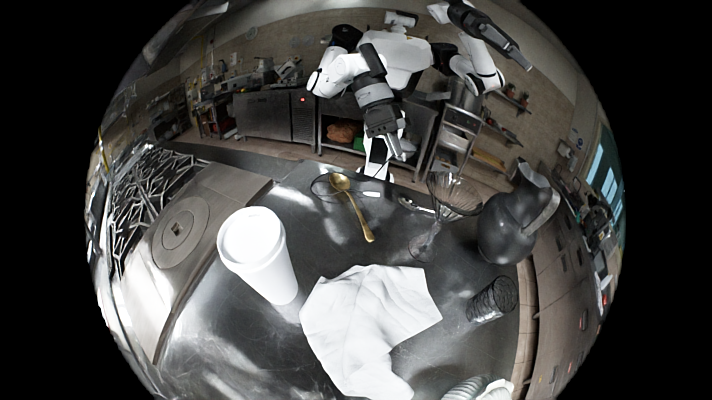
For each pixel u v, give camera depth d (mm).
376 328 263
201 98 2574
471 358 228
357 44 498
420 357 244
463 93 1248
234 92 2110
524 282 1233
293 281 279
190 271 285
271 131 2187
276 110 1931
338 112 1788
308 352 243
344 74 340
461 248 415
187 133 3258
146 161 665
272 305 291
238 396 144
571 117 727
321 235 410
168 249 303
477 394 114
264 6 1068
